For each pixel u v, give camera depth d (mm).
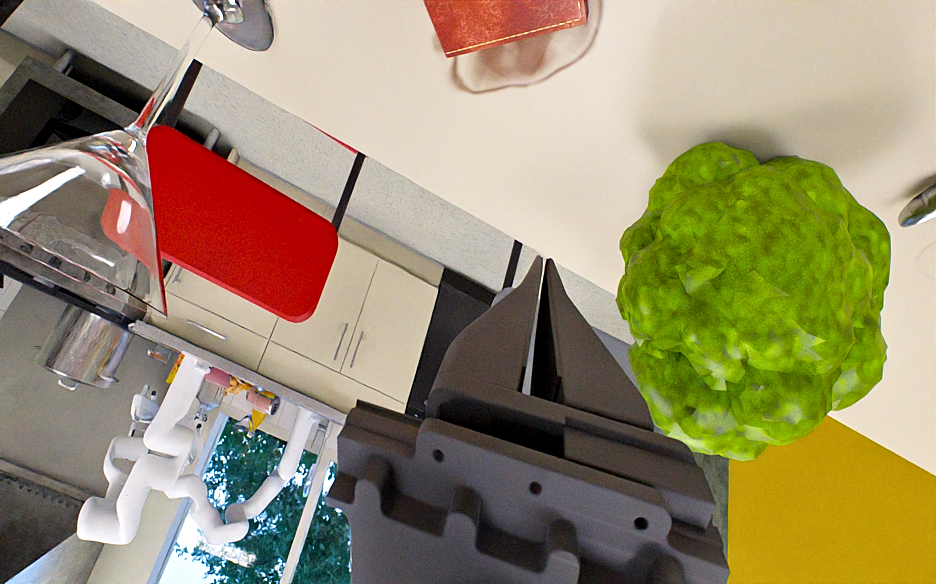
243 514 1966
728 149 218
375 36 266
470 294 2433
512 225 386
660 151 258
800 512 920
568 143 280
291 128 1828
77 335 1673
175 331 1877
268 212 830
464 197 377
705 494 72
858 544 825
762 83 203
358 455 81
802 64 190
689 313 195
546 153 295
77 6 1673
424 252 2370
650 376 215
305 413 2194
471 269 2326
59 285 1721
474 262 2241
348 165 1905
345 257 2197
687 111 230
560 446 82
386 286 2222
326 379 2012
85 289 1692
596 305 2131
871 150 210
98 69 2027
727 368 188
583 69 232
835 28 175
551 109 262
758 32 186
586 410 85
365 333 2125
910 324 301
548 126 274
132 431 1784
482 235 1977
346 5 255
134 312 1800
